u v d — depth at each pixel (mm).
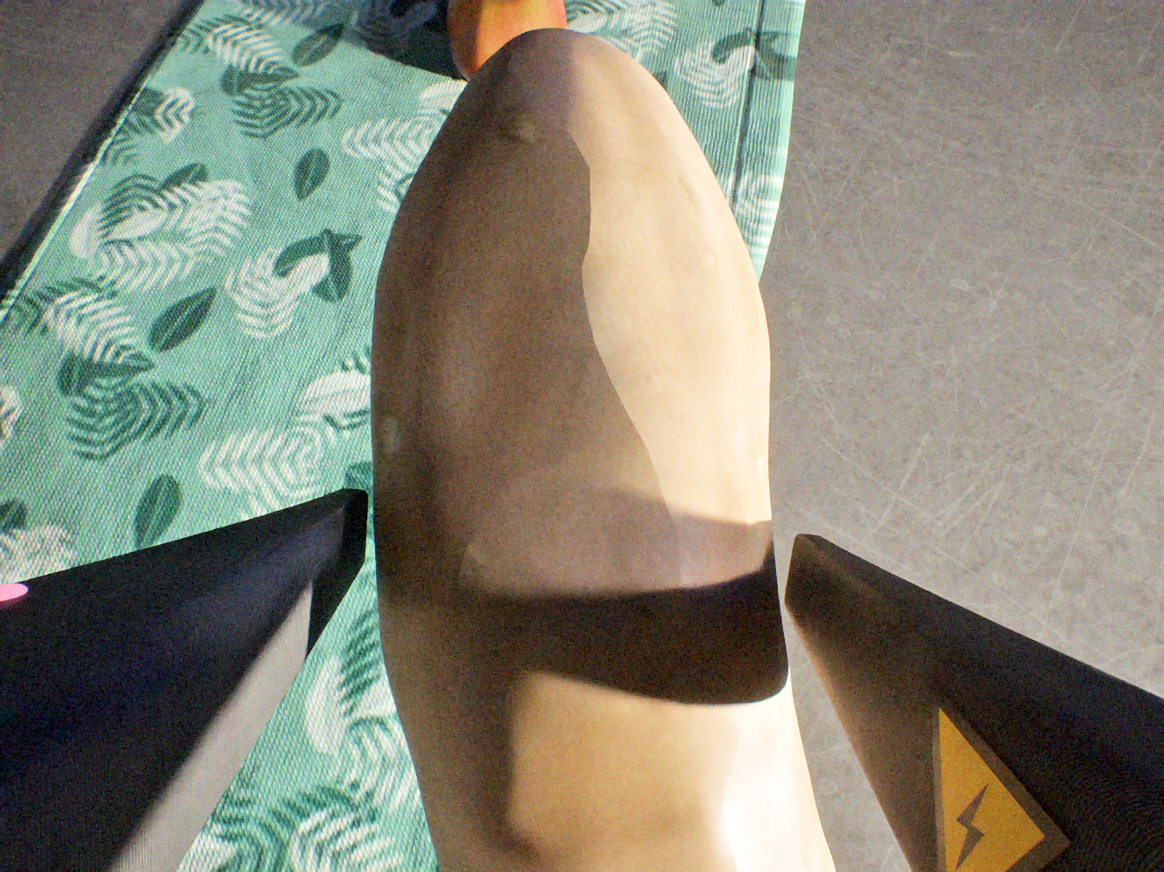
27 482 286
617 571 85
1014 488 290
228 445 293
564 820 85
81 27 389
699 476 91
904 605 81
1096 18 399
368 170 350
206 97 368
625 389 89
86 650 51
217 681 65
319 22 391
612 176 97
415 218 104
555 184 96
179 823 60
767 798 91
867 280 329
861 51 387
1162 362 313
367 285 324
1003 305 324
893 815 73
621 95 111
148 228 335
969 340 317
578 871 85
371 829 239
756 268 330
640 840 85
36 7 394
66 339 312
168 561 71
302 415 298
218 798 68
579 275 92
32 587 61
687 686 85
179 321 316
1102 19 399
